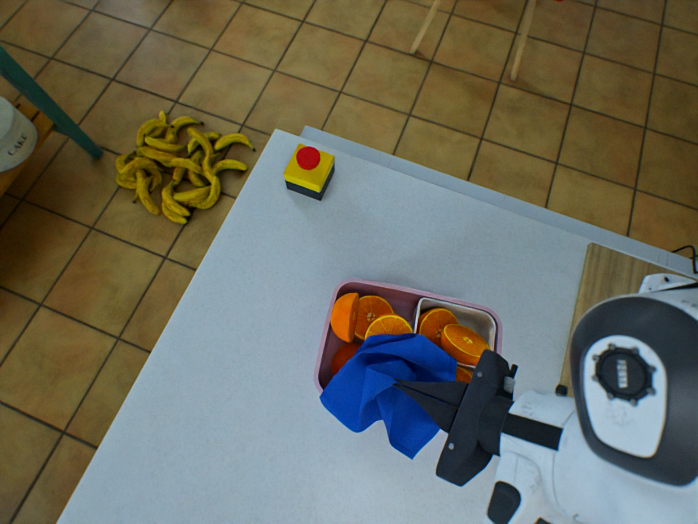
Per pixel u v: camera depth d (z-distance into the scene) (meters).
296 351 0.629
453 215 0.712
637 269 0.668
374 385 0.498
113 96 1.855
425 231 0.701
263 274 0.671
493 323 0.579
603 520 0.267
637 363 0.238
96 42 1.965
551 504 0.300
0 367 1.442
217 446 0.581
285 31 2.004
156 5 2.054
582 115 1.851
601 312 0.267
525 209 0.722
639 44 2.004
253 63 1.934
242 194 0.721
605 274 0.665
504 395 0.395
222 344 0.631
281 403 0.602
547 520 0.309
